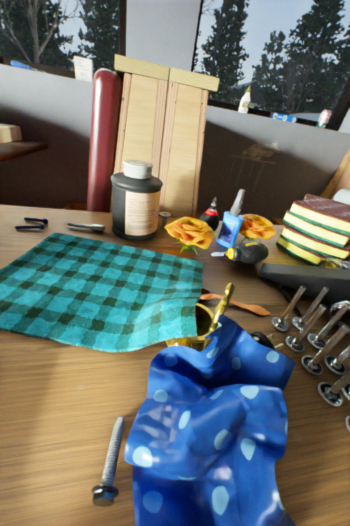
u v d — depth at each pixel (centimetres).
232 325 17.2
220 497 12.4
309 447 16.5
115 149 45.5
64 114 136.2
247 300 29.7
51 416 15.7
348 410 19.3
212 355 16.5
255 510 10.7
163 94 40.1
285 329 25.9
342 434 17.6
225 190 183.0
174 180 49.5
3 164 146.0
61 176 156.0
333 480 15.1
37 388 17.1
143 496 12.7
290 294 32.3
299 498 14.1
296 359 22.9
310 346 24.6
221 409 12.6
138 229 37.7
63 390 17.2
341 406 19.5
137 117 41.5
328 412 18.8
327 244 38.5
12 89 125.7
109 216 45.7
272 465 11.1
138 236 38.5
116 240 37.8
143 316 22.9
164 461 11.6
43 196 161.7
